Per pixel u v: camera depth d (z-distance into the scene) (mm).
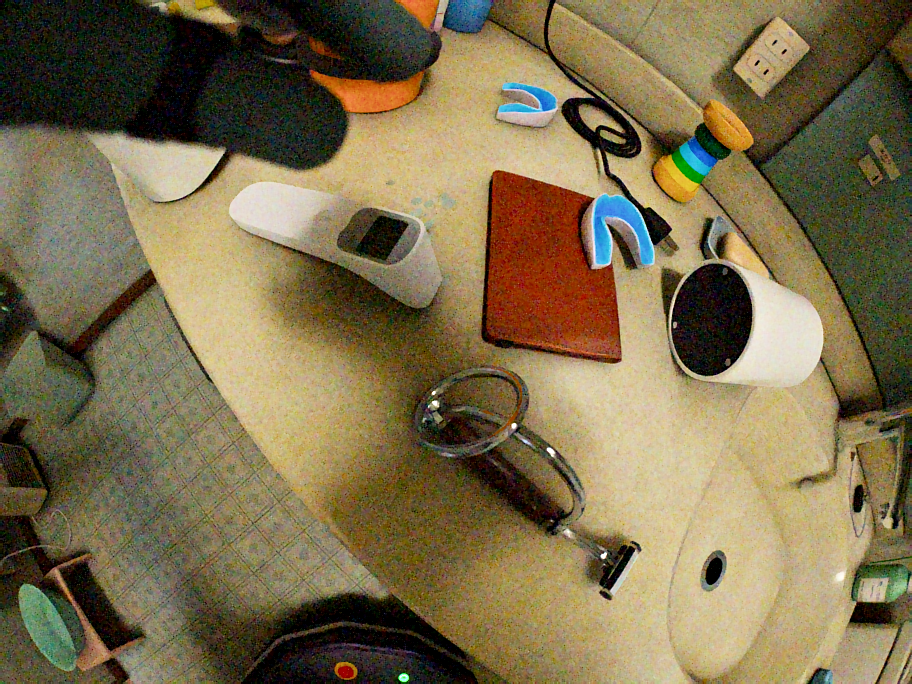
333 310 210
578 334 226
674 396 244
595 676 168
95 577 587
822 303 290
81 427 721
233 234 211
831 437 293
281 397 189
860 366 267
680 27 237
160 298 905
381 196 242
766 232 313
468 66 322
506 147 285
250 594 729
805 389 297
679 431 236
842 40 97
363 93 243
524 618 177
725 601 337
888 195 150
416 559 178
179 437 811
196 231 206
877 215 175
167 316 896
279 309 203
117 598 592
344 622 631
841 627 213
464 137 279
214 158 204
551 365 229
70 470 668
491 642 168
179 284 193
